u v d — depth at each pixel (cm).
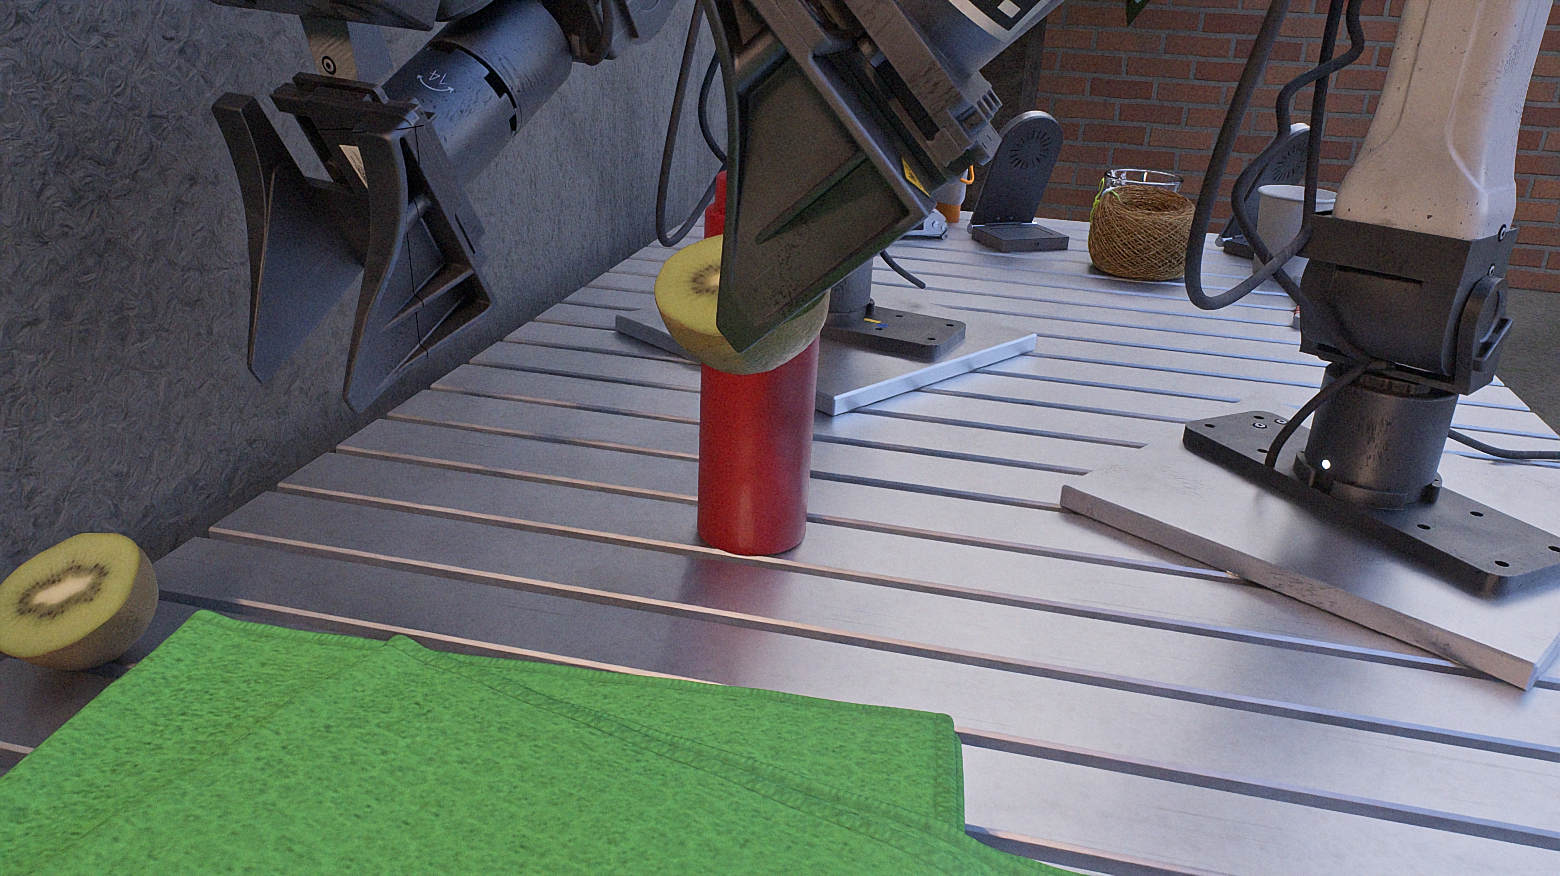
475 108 52.4
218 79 61.1
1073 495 61.3
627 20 57.3
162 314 59.3
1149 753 42.8
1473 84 49.6
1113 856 37.9
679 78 63.1
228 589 50.7
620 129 121.0
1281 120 51.8
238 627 37.4
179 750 31.7
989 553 57.0
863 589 53.1
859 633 49.7
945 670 47.3
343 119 47.7
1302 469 61.0
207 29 59.9
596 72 112.6
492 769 30.8
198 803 28.5
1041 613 51.9
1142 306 100.9
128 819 27.7
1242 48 430.7
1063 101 451.5
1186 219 107.4
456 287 52.7
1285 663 48.9
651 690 36.1
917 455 68.0
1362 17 418.4
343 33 47.1
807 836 29.5
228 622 37.6
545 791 30.2
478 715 32.9
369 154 46.3
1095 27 439.2
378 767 30.4
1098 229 110.0
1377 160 52.9
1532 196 427.5
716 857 28.4
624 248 127.0
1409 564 54.9
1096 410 76.7
